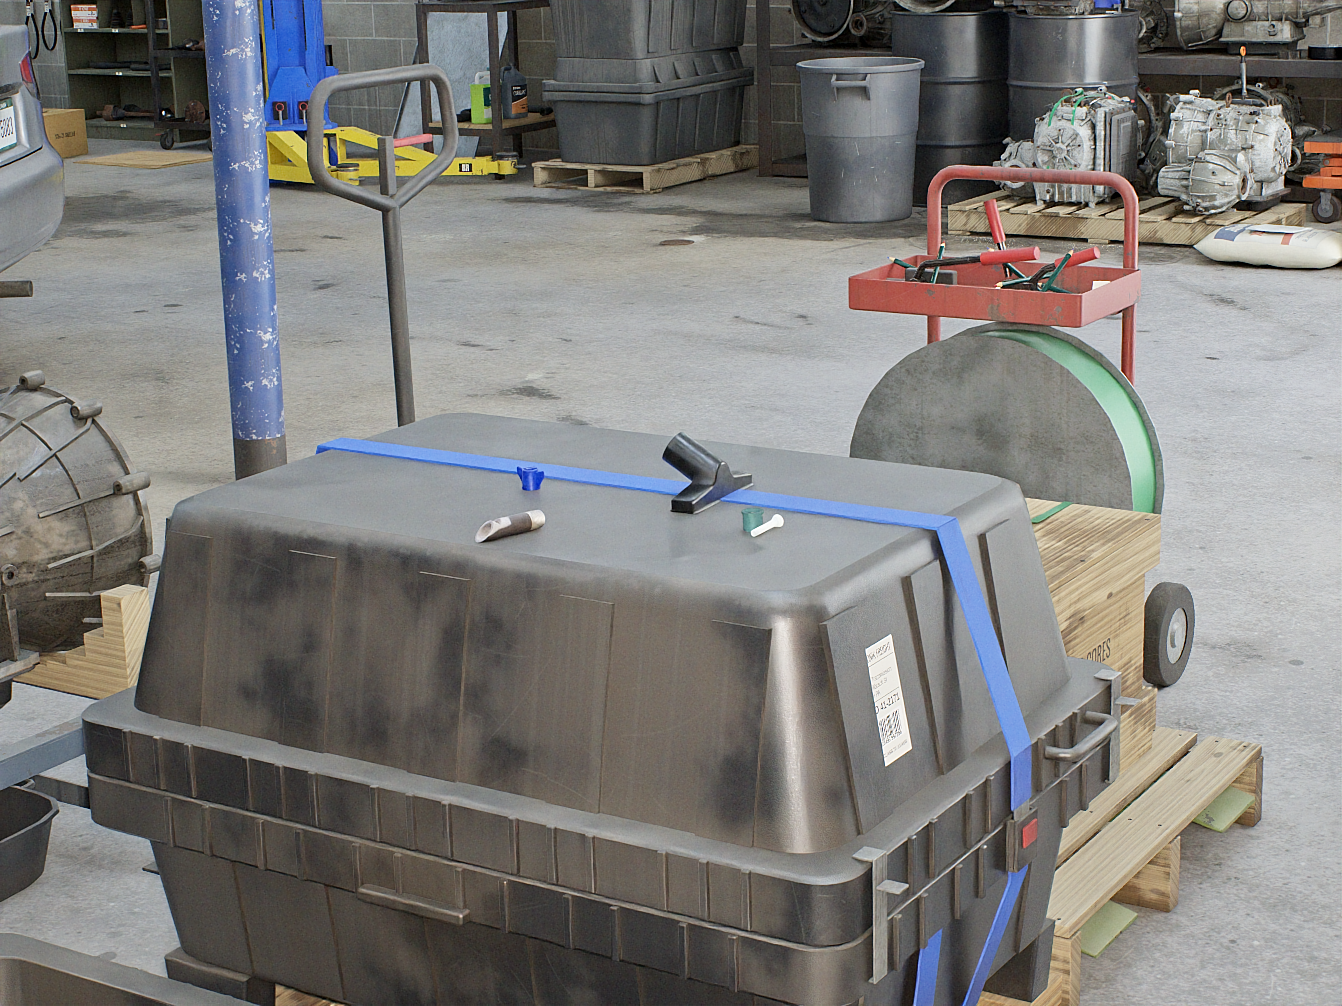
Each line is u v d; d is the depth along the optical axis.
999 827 2.683
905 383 4.486
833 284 9.096
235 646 2.812
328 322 8.618
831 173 10.571
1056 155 9.950
